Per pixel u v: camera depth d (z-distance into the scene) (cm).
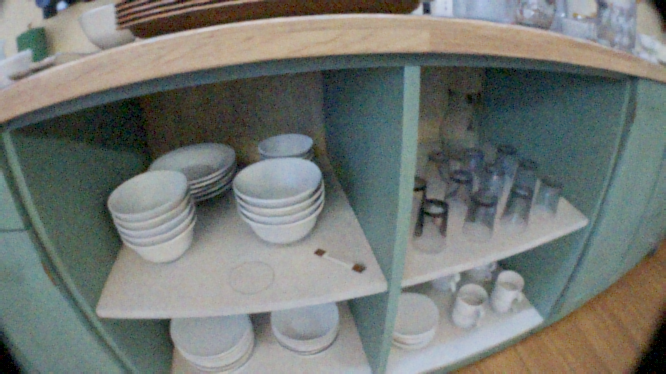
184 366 69.9
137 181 57.6
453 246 58.3
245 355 69.7
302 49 28.4
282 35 27.5
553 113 69.3
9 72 32.8
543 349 77.8
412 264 55.1
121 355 48.0
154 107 81.8
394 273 49.0
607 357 64.7
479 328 77.7
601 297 88.8
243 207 59.1
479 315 73.2
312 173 62.7
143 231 47.2
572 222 59.7
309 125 93.5
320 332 72.2
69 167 43.7
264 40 27.4
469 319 75.5
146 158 83.6
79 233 44.3
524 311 79.5
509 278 82.9
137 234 47.6
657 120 49.8
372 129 50.5
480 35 30.7
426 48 30.4
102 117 57.8
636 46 57.1
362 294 51.4
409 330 72.9
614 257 71.1
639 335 65.5
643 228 70.0
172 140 87.0
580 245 62.5
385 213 49.1
